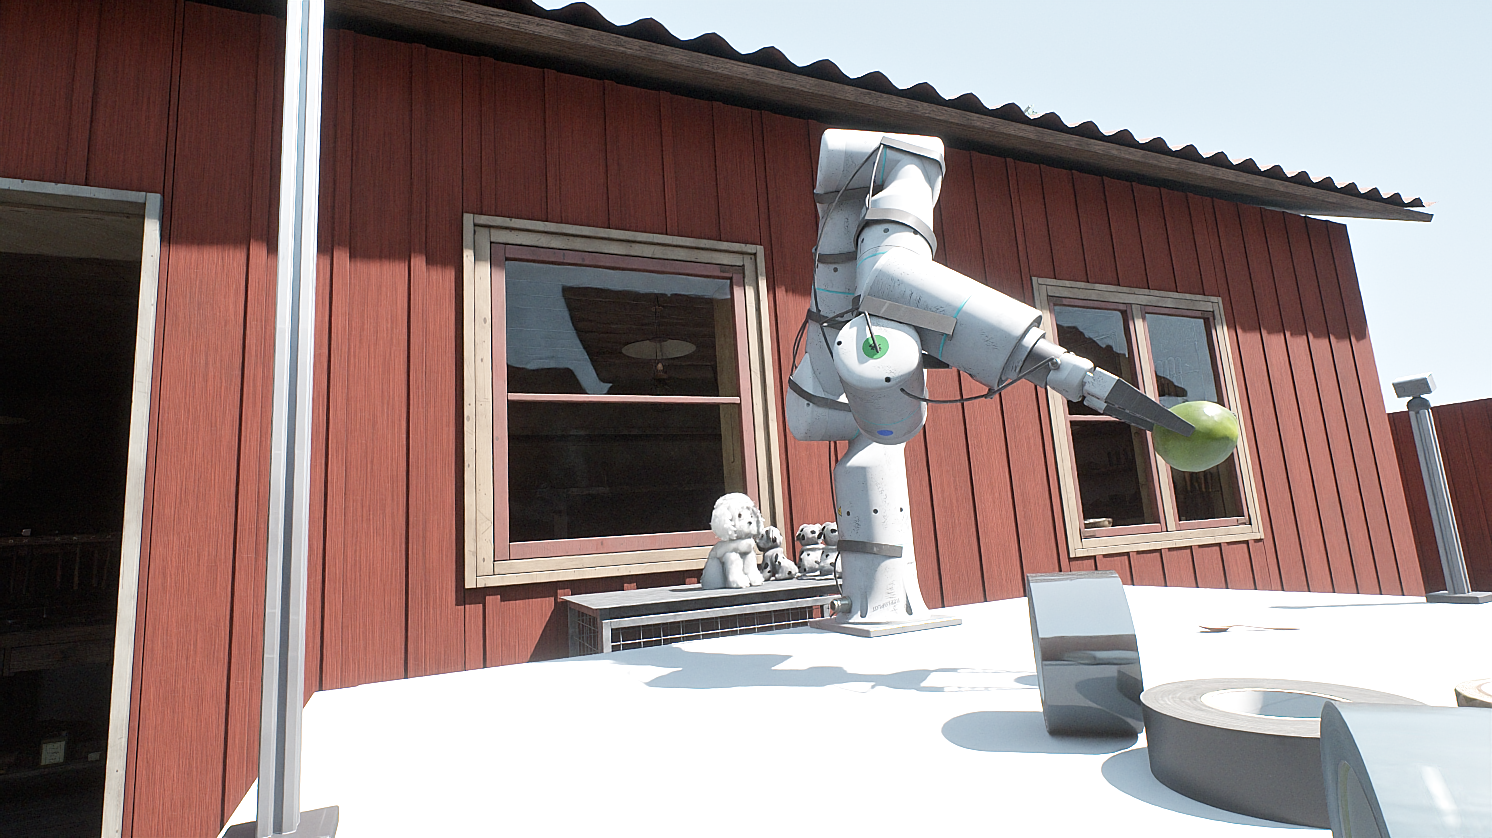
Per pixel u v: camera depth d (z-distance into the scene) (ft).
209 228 6.270
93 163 6.019
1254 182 11.193
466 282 6.990
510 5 7.242
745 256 8.331
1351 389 12.806
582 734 2.092
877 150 3.408
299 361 1.511
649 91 8.231
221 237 6.294
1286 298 12.500
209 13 6.565
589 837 1.350
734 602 5.958
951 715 2.032
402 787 1.718
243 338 6.228
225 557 5.909
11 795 11.951
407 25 7.319
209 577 5.844
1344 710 0.621
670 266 7.950
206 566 5.849
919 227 3.184
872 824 1.324
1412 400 3.606
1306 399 12.219
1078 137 9.658
